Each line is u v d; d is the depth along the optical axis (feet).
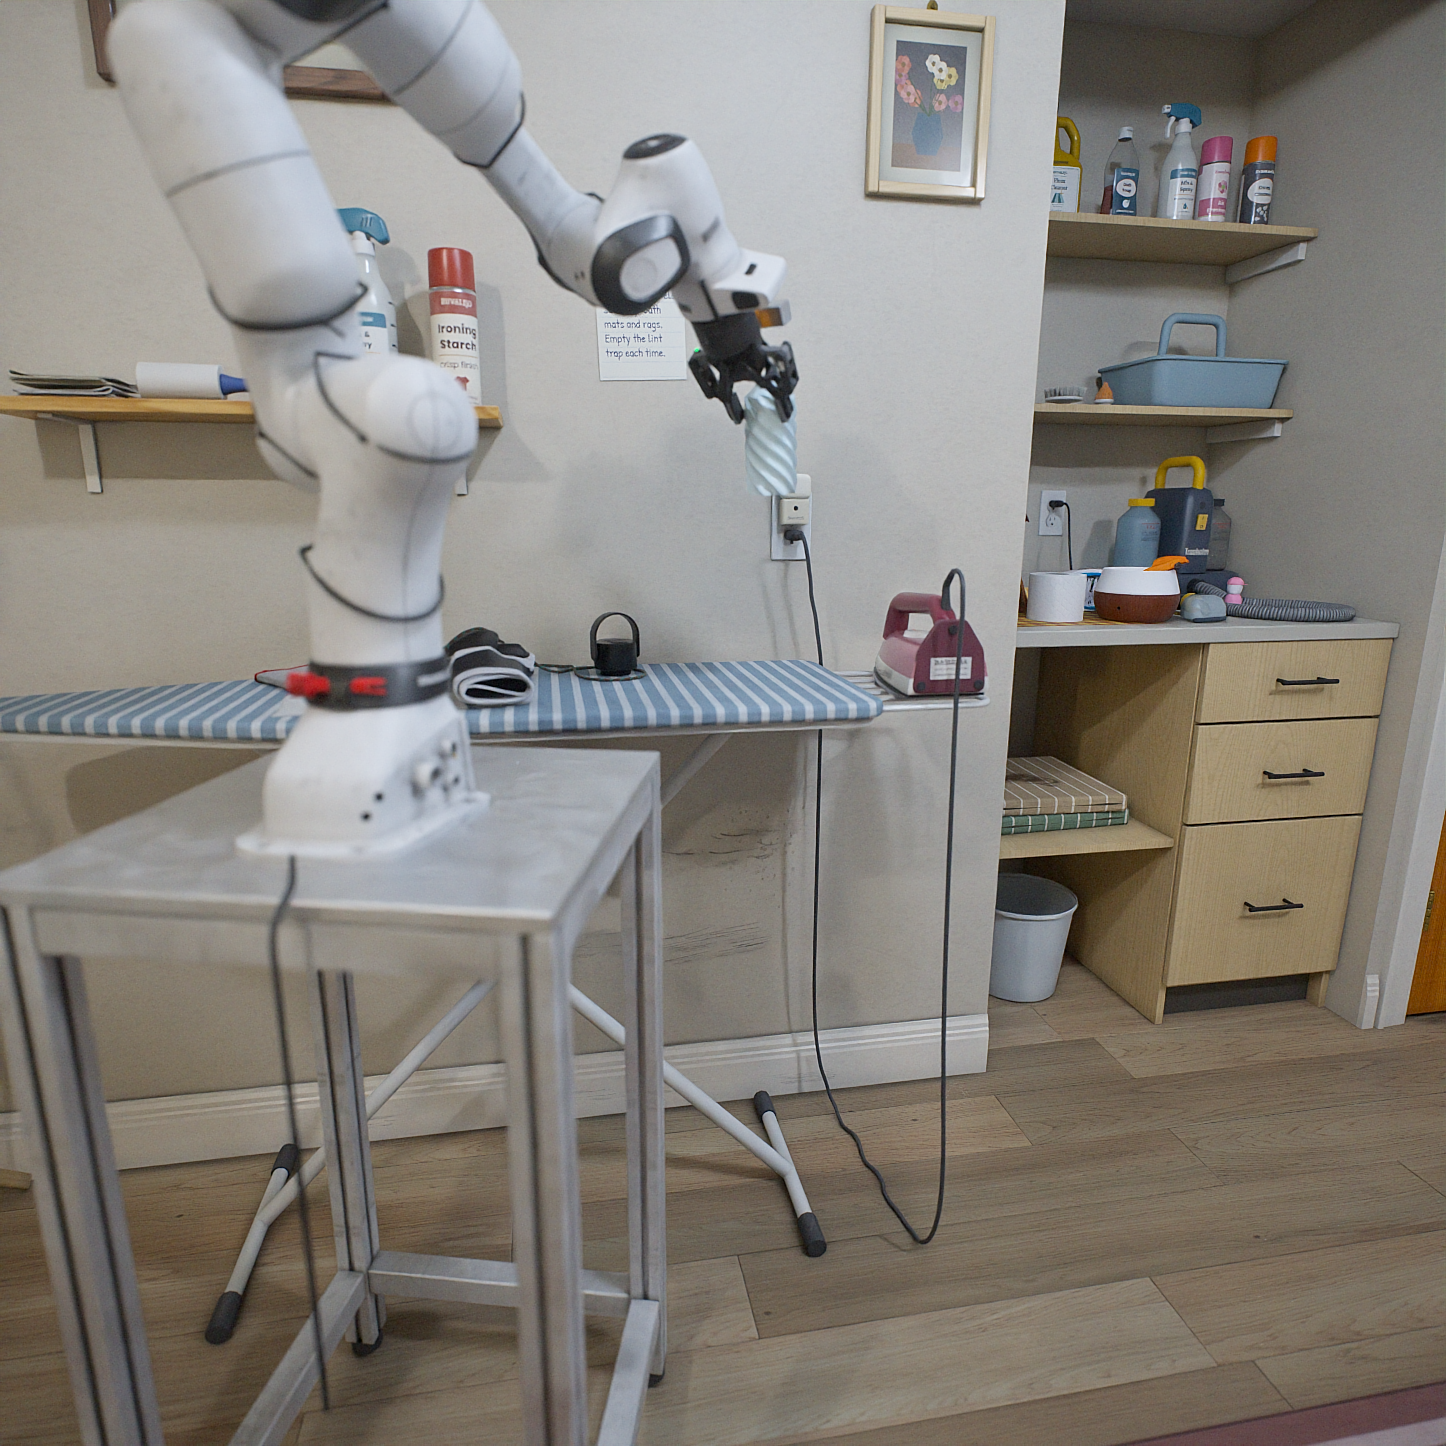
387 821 2.429
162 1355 4.104
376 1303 4.105
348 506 2.376
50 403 3.963
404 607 2.544
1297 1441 3.717
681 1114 5.750
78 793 4.802
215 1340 4.151
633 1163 3.694
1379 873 6.510
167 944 2.185
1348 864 6.676
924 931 5.910
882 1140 5.514
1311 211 6.860
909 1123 5.668
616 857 2.741
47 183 4.189
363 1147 3.923
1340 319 6.649
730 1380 3.992
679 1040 5.768
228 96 2.061
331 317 2.382
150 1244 4.722
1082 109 7.154
